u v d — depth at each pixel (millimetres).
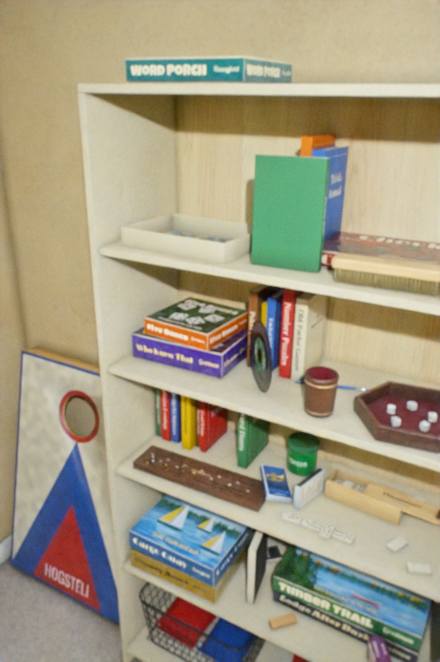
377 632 1459
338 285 1103
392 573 1260
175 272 1675
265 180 1153
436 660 1457
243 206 1512
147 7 1483
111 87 1177
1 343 2098
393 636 1438
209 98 1457
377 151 1296
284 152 1406
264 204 1171
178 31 1462
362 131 1298
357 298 1076
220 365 1399
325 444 1635
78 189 1807
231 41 1402
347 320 1472
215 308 1540
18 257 2056
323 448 1643
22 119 1826
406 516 1431
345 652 1476
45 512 2150
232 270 1193
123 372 1459
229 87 1050
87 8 1572
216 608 1598
